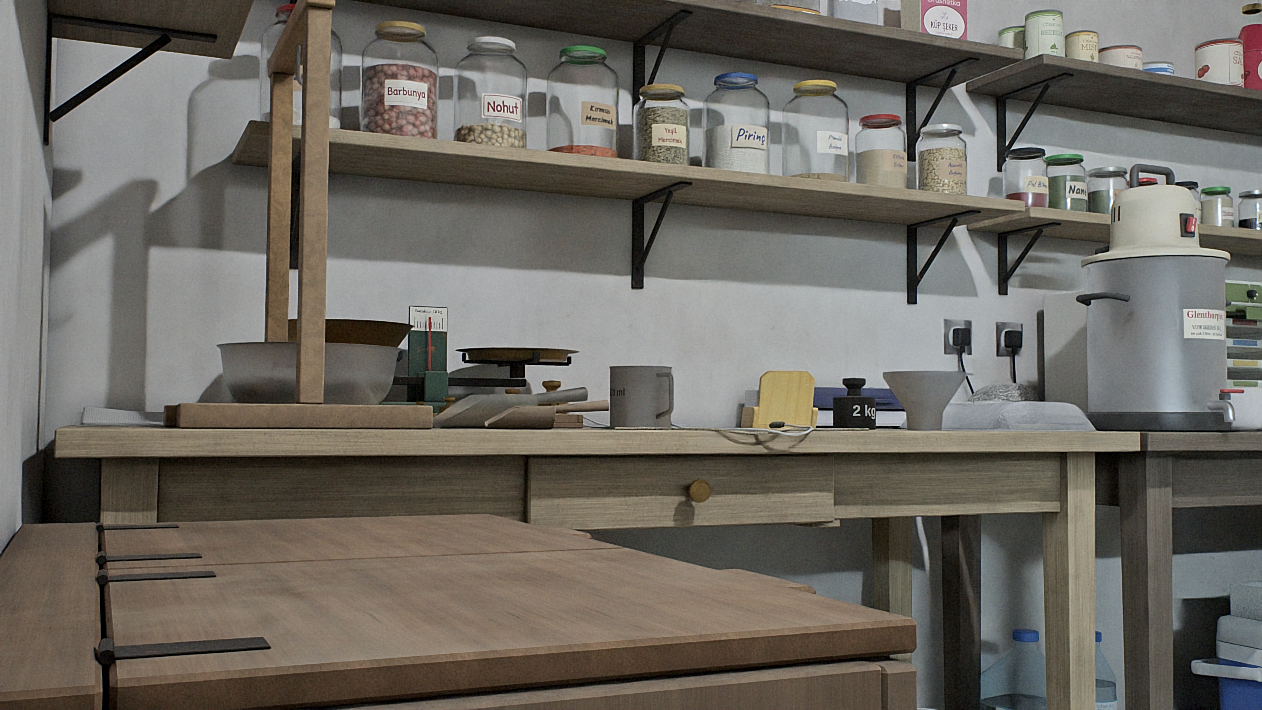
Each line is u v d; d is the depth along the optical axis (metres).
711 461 1.670
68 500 1.877
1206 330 2.044
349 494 1.480
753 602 0.736
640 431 1.577
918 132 2.555
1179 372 2.033
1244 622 2.507
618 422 1.677
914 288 2.554
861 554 2.484
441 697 0.569
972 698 2.441
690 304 2.346
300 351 1.440
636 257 2.296
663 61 2.347
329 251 2.062
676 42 2.316
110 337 1.913
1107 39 2.838
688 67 2.369
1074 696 1.929
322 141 1.461
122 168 1.932
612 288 2.279
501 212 2.194
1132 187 2.142
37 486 1.683
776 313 2.426
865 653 0.664
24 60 1.141
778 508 1.711
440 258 2.143
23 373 1.277
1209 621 2.888
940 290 2.600
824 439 1.693
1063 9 2.785
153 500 1.373
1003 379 2.661
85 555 0.954
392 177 2.099
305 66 1.461
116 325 1.918
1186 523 2.872
